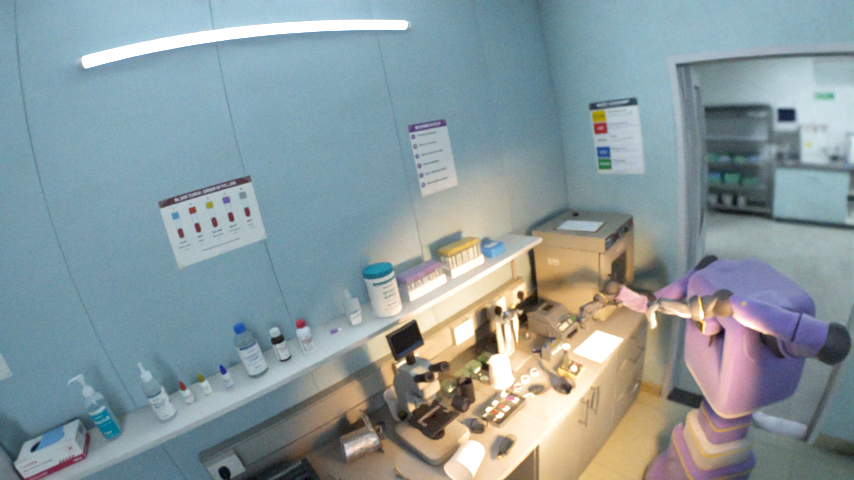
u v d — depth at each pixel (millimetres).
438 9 1420
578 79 1850
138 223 868
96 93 739
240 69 989
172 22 831
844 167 2820
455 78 1522
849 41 713
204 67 920
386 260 1412
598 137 1890
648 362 2046
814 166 3172
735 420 1015
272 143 1090
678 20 1295
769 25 974
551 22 1828
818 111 3198
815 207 3307
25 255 662
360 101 1261
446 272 1455
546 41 1906
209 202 992
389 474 1096
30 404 664
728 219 4465
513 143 1807
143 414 854
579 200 2136
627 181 1840
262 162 1079
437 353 1569
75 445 644
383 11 1261
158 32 813
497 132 1723
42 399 691
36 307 688
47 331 710
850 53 760
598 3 1568
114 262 832
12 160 612
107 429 725
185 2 840
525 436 1138
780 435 1342
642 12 1414
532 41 1841
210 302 1022
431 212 1522
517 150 1832
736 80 4087
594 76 1768
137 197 858
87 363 788
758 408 846
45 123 659
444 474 1058
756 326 601
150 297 906
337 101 1207
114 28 730
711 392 971
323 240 1241
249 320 1106
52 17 604
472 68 1578
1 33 515
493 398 1369
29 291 674
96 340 806
